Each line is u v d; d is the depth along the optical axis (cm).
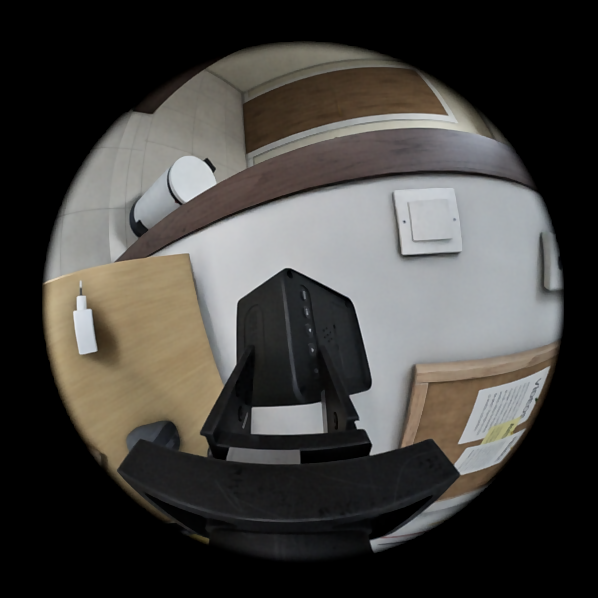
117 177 53.4
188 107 79.5
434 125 90.1
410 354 24.7
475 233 17.4
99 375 14.8
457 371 20.4
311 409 34.2
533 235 12.5
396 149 17.7
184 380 28.7
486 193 15.0
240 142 145.8
